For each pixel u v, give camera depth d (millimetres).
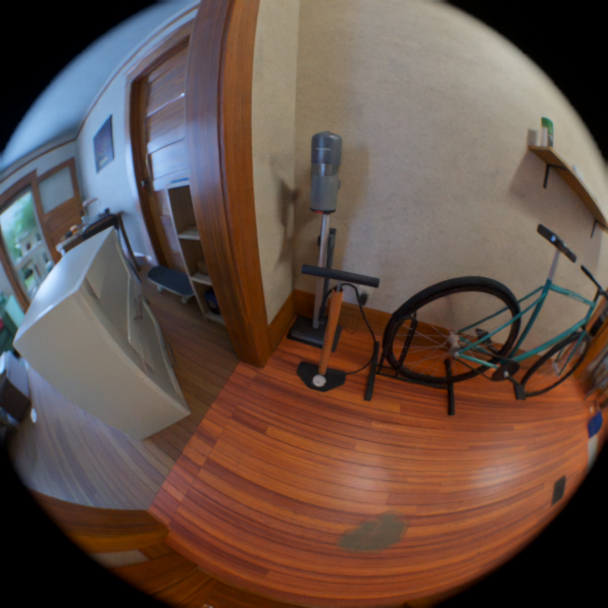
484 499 277
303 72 413
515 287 614
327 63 359
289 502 481
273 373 958
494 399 716
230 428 719
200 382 881
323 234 758
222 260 574
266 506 460
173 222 759
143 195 1167
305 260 1039
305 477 571
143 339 650
